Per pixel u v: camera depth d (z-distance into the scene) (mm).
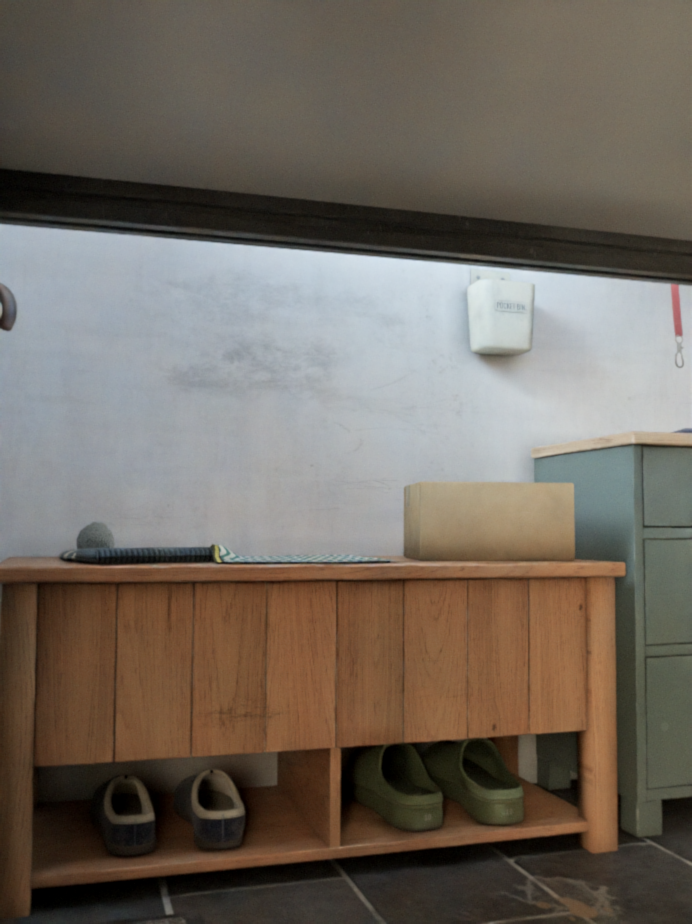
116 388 1683
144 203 1002
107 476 1668
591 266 1140
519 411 1924
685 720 1565
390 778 1607
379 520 1817
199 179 985
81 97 796
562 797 1763
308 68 744
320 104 808
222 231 1014
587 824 1468
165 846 1343
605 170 952
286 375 1780
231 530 1728
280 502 1760
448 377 1881
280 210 1033
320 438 1792
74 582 1236
